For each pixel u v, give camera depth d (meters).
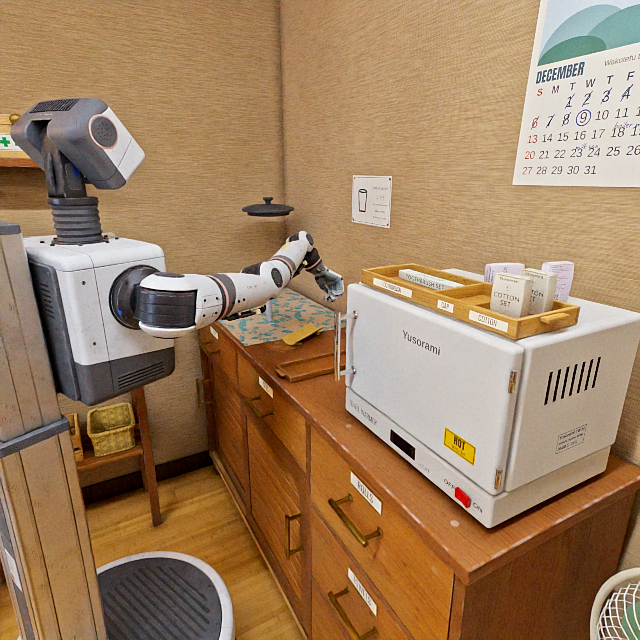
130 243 0.830
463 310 0.659
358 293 0.858
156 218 1.733
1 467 0.749
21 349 0.747
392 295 0.812
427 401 0.728
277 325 1.547
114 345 0.786
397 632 0.825
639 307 0.789
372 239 1.439
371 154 1.376
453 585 0.665
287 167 1.892
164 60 1.603
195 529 1.782
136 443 1.716
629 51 0.747
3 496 0.785
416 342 0.729
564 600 0.814
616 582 0.612
